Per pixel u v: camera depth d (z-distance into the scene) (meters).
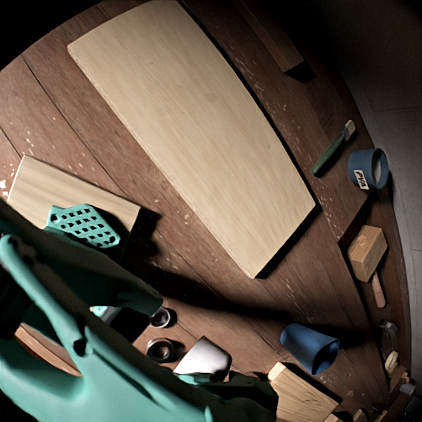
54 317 0.069
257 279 0.402
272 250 0.383
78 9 0.478
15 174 0.225
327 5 0.339
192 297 0.354
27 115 0.220
